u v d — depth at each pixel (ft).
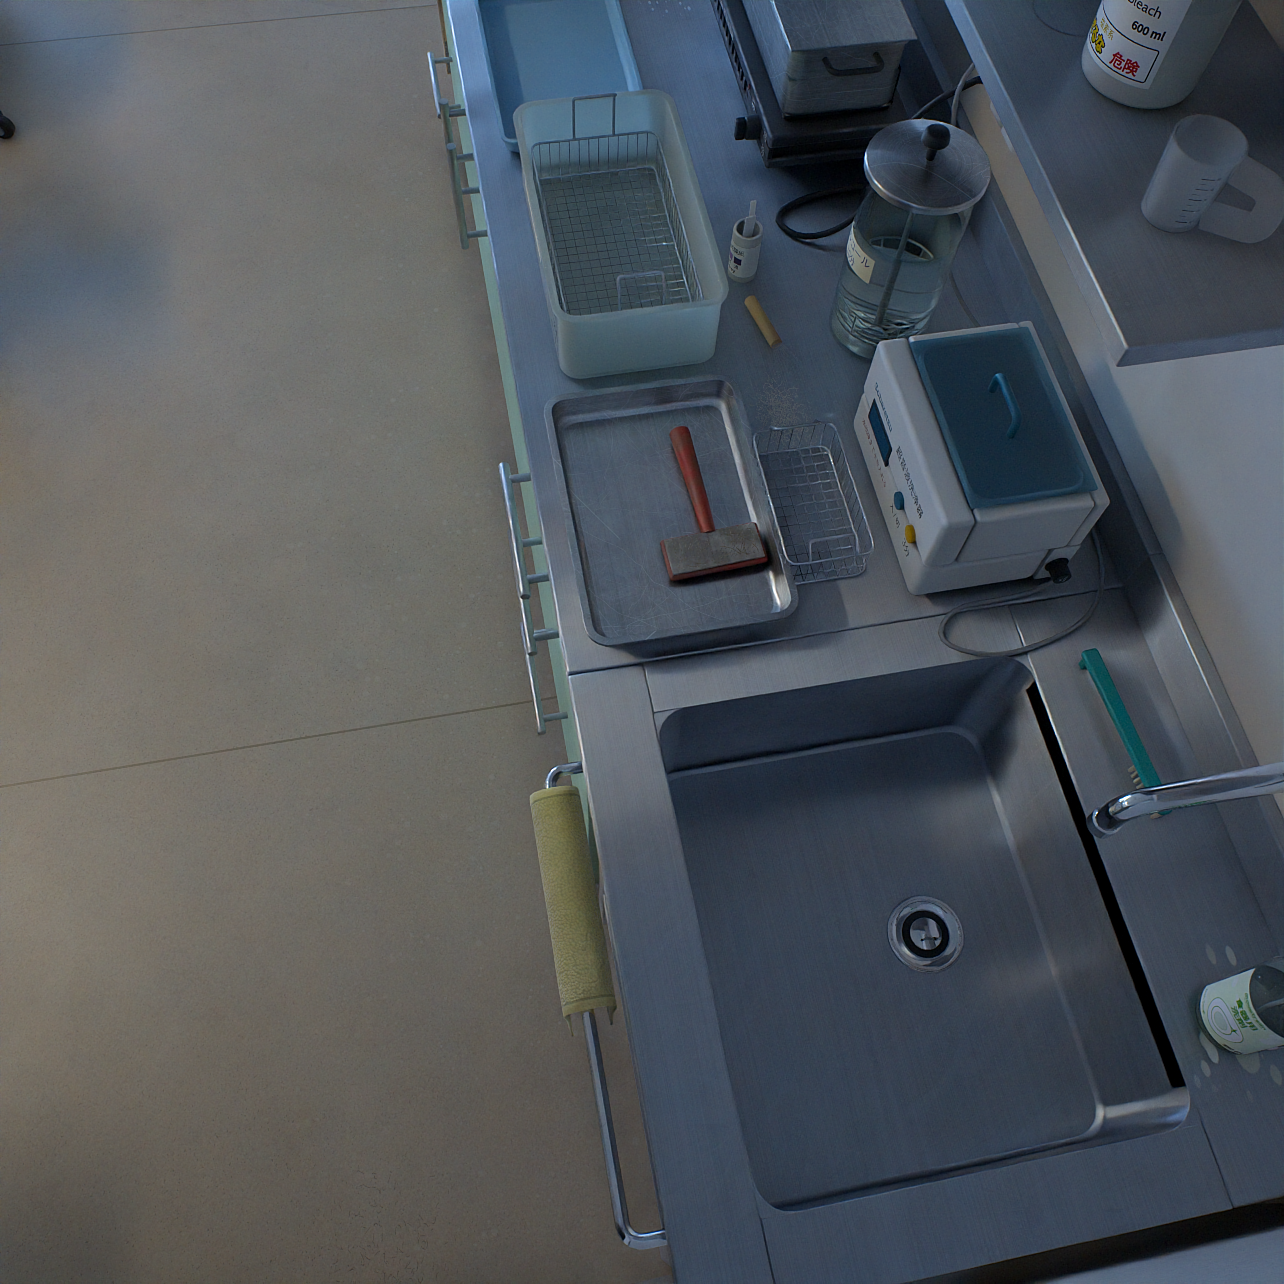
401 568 6.737
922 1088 3.451
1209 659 3.275
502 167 4.326
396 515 6.897
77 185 8.006
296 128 8.323
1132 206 2.413
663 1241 2.973
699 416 3.836
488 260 6.133
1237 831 3.205
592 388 3.879
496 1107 5.457
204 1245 5.163
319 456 7.067
